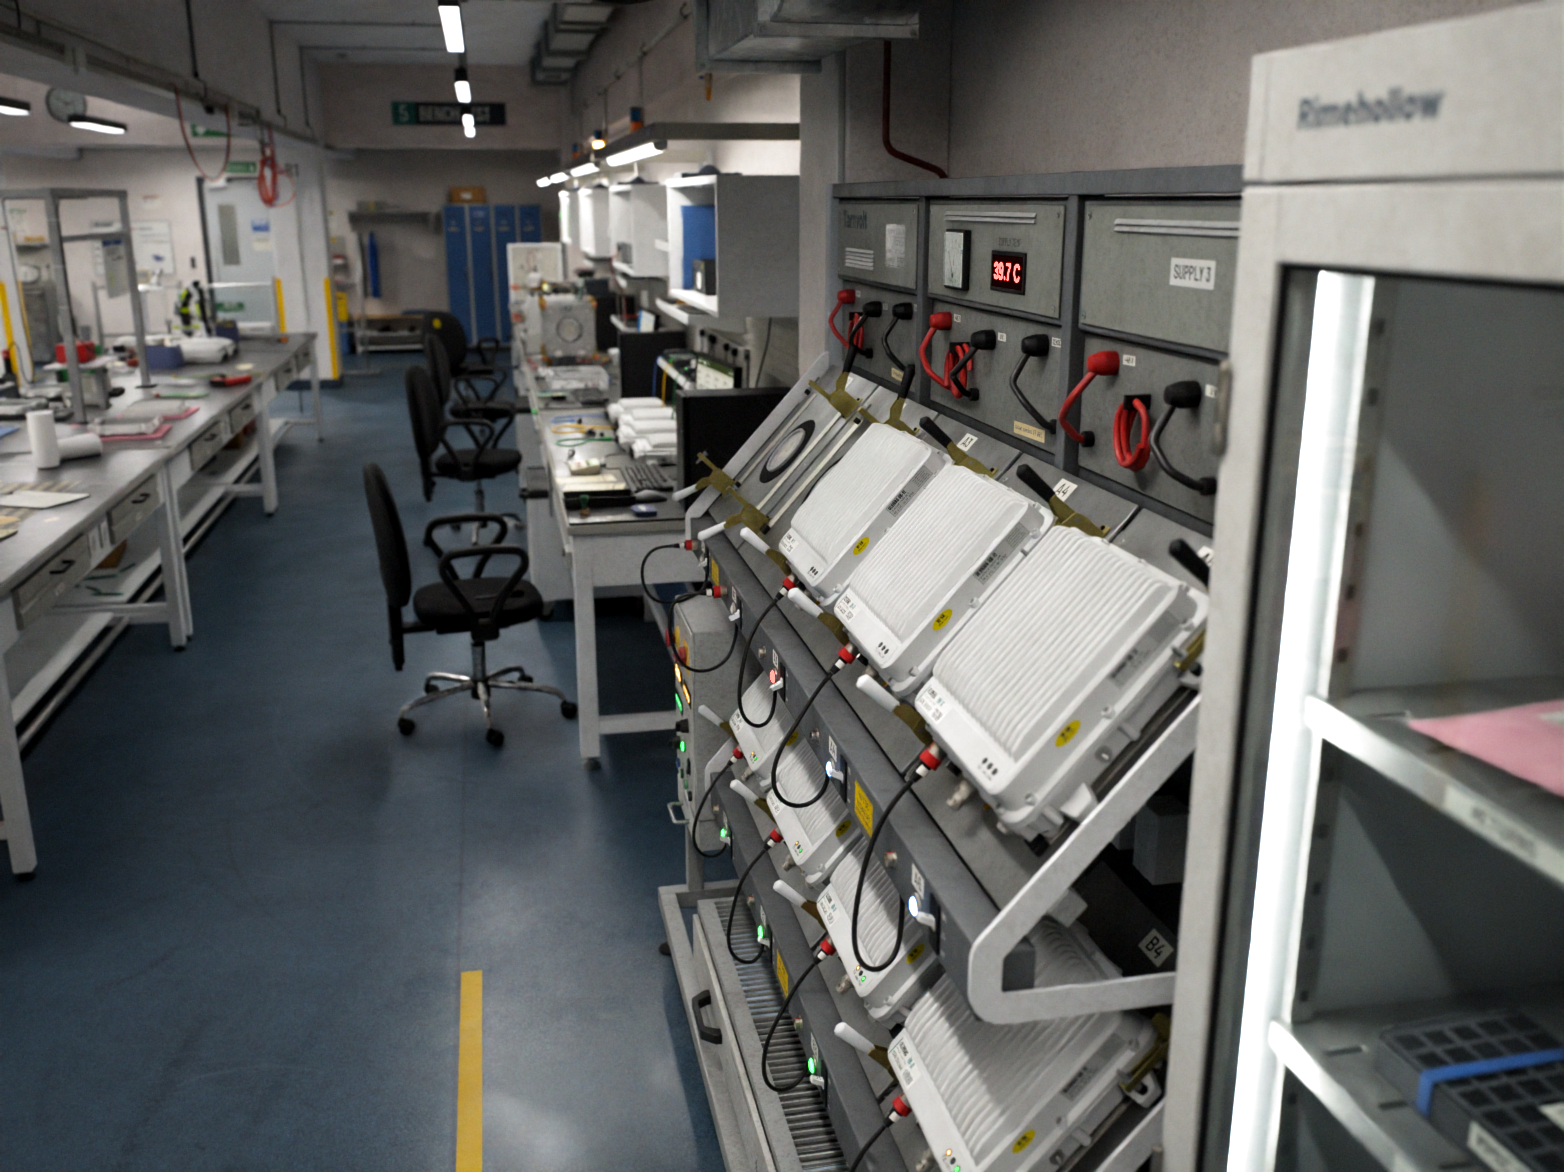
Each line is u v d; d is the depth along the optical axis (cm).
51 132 1295.7
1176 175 152.8
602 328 918.9
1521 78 71.5
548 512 604.2
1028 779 135.6
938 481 193.4
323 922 361.6
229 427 703.5
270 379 848.2
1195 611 134.6
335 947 349.4
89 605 585.5
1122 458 169.7
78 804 433.0
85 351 636.0
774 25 260.6
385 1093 292.1
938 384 246.5
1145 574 138.0
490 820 420.8
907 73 316.4
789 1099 244.7
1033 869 138.0
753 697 277.7
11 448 566.8
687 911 366.5
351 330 1562.6
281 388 879.3
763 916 237.0
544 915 364.7
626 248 747.1
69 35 505.5
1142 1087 144.7
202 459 631.0
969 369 226.5
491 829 414.8
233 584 681.6
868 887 198.8
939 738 157.8
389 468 976.7
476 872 388.2
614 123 957.1
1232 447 101.7
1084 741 135.4
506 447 1058.5
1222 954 109.1
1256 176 96.4
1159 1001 137.6
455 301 1697.6
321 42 1160.0
